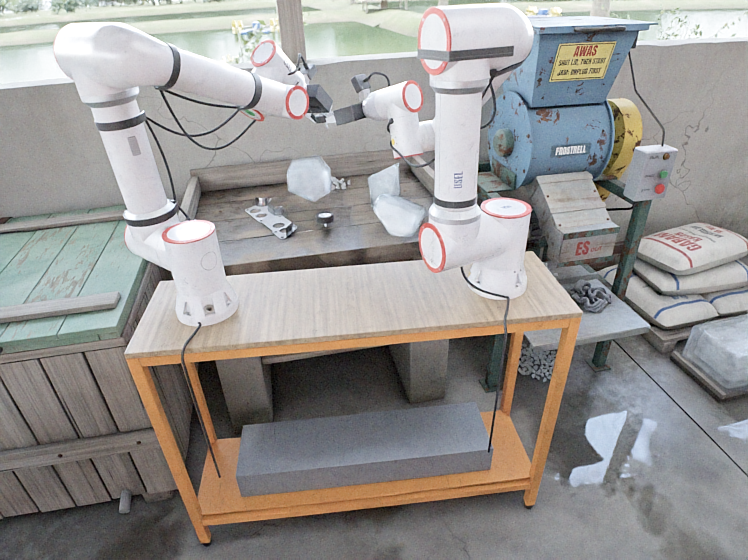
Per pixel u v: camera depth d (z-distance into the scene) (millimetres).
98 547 1478
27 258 1532
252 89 1071
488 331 1135
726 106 2306
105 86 938
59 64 948
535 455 1423
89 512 1581
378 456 1440
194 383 1485
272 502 1433
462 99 925
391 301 1199
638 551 1411
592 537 1456
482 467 1491
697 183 2510
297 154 2014
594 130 1662
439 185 1032
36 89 1698
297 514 1431
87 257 1522
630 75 2126
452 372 2102
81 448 1375
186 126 1867
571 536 1462
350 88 1922
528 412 1892
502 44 890
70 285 1379
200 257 1070
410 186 1902
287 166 1948
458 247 1065
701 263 2116
